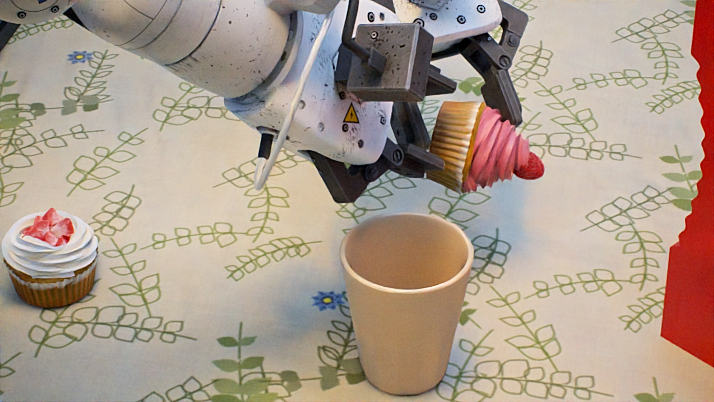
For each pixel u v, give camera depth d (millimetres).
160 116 1363
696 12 990
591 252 1213
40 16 846
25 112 1368
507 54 1169
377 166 1054
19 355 1121
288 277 1190
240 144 1329
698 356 1116
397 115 1134
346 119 1005
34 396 1088
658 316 1154
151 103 1379
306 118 983
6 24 1454
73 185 1283
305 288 1180
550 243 1222
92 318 1153
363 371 1108
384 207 1259
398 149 1061
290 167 1303
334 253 1213
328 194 1273
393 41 973
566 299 1169
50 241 1147
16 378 1103
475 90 1395
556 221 1244
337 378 1102
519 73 1417
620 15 1498
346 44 935
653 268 1198
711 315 1090
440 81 1090
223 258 1208
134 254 1212
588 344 1130
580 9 1507
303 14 982
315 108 987
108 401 1084
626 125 1351
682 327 1116
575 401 1083
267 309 1161
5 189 1279
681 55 1441
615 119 1358
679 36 1468
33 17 845
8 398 1087
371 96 984
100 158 1313
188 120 1358
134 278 1189
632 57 1438
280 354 1122
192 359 1118
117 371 1108
